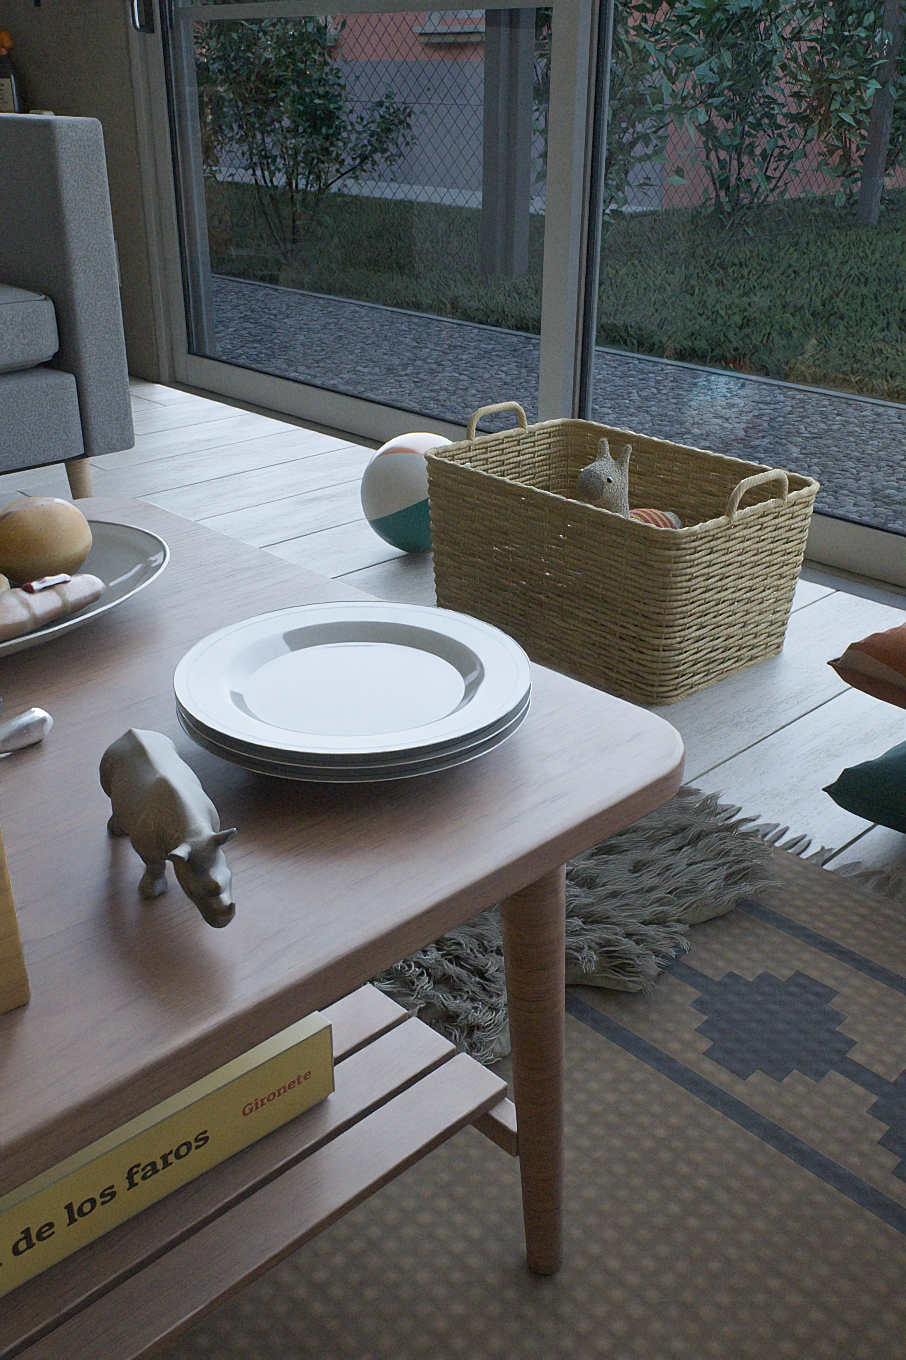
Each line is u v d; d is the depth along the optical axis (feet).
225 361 10.594
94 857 1.955
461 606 6.305
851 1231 2.995
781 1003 3.731
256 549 3.227
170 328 10.993
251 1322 2.763
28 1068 1.540
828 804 4.810
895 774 4.435
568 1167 3.163
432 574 6.988
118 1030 1.603
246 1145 2.636
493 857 1.965
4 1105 1.485
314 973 1.726
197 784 1.866
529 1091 2.613
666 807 4.503
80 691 2.478
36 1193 2.272
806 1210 3.049
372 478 6.976
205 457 9.069
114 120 10.469
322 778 2.054
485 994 3.584
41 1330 2.262
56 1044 1.578
